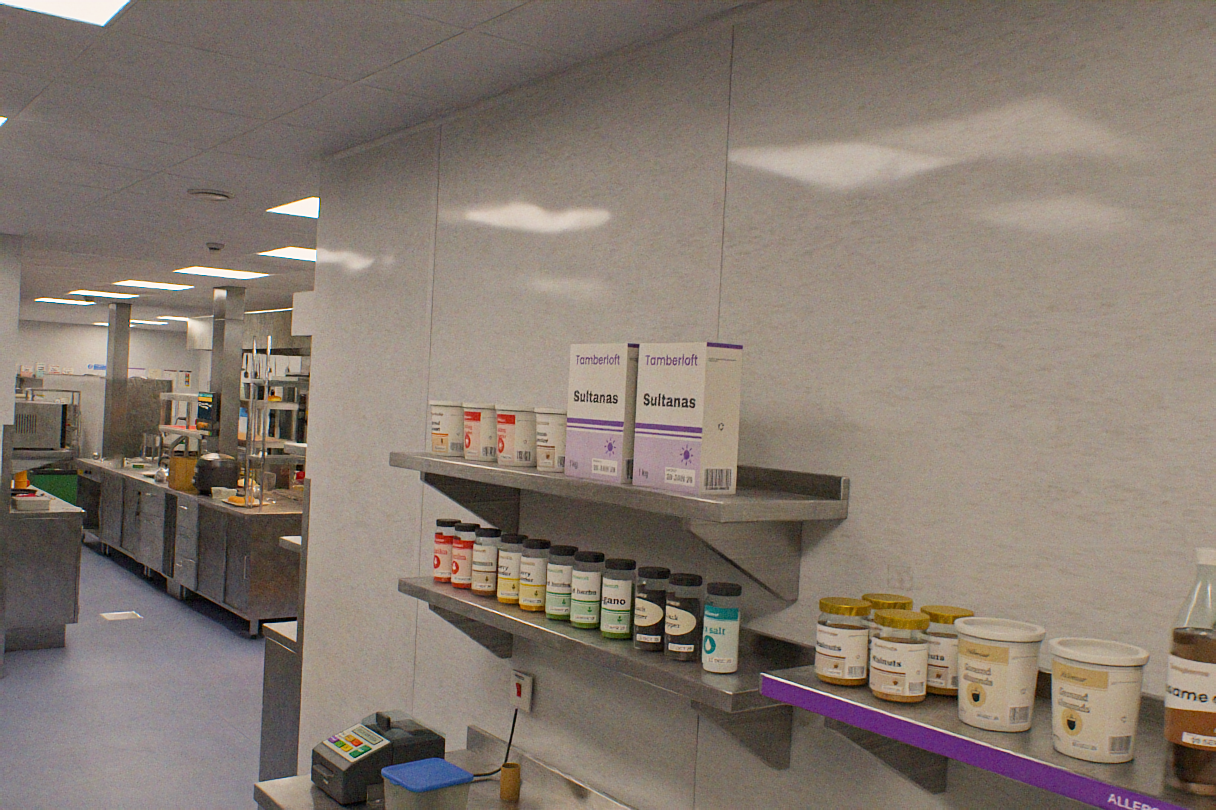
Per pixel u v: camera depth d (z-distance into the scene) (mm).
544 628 2284
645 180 2494
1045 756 1373
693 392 1957
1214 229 1511
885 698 1595
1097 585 1624
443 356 3198
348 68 2825
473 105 3112
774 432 2151
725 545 1972
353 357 3681
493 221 3007
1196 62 1538
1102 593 1618
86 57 2831
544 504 2765
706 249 2325
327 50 2681
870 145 1989
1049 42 1717
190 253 7195
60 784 5021
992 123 1792
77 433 13982
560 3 2281
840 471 2017
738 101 2264
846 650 1664
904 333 1916
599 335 2609
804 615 2073
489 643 2814
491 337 2993
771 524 2037
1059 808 1658
